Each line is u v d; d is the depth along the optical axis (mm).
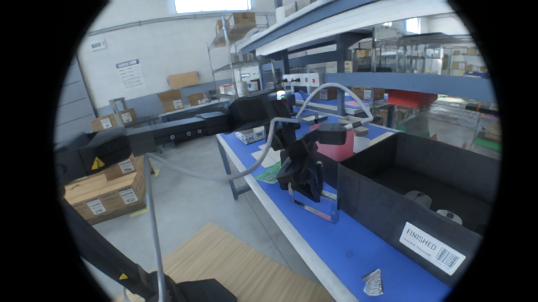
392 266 257
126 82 3207
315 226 367
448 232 190
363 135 768
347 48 1198
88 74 2766
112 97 3155
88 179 1894
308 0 649
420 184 414
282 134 305
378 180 459
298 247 332
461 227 174
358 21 487
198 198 1928
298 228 368
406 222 248
